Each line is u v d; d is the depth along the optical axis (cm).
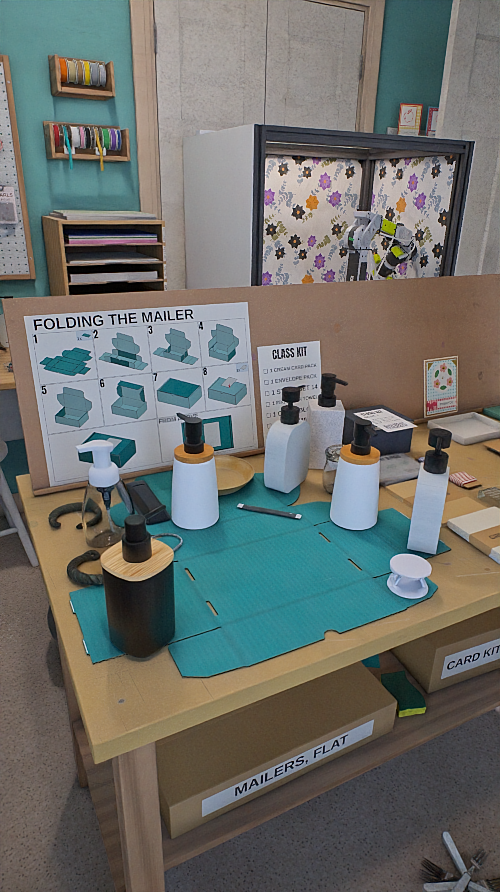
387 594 79.1
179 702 61.9
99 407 105.5
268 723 118.3
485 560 87.6
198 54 219.9
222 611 75.1
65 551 87.2
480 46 226.9
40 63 198.5
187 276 233.0
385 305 130.3
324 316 123.6
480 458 122.0
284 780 115.3
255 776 110.3
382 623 74.1
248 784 110.1
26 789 136.4
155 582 63.8
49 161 210.4
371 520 94.0
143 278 206.9
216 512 94.4
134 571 62.8
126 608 64.1
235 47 225.1
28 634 183.8
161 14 209.4
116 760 65.9
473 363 145.4
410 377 137.0
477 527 92.5
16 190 209.0
